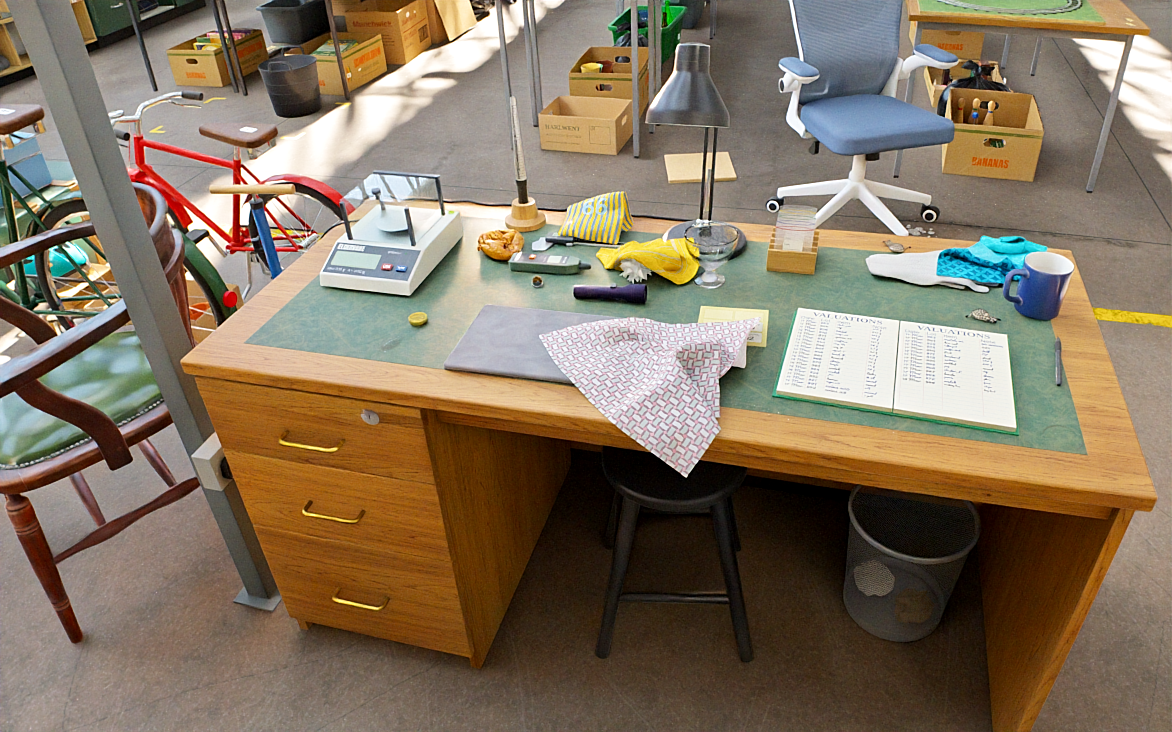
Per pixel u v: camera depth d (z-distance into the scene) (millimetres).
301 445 1448
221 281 2287
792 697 1711
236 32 5666
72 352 1581
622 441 1341
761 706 1698
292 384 1408
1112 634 1785
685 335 1448
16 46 6021
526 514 1973
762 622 1864
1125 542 1996
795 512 2132
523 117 4671
